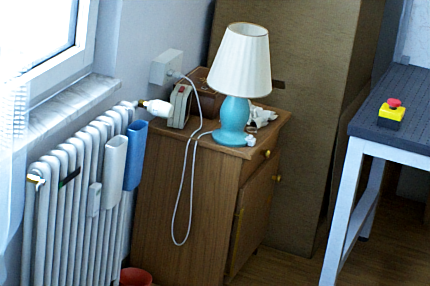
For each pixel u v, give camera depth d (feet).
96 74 9.980
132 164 9.822
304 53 11.705
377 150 10.352
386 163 12.821
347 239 11.573
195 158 10.870
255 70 10.306
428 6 12.023
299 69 11.793
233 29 10.570
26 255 8.779
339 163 12.309
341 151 12.278
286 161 12.234
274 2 11.629
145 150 11.056
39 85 8.916
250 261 12.329
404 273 12.533
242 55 10.251
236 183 10.794
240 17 11.838
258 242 12.138
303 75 11.800
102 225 9.863
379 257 12.819
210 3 12.085
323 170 12.101
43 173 8.421
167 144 10.935
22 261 8.815
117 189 9.580
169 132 10.841
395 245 13.156
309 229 12.423
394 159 10.322
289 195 12.370
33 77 8.780
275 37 11.768
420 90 11.533
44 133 8.646
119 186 9.608
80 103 9.289
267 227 12.619
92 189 9.262
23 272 8.846
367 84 13.043
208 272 11.283
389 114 10.307
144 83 10.789
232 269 11.172
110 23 9.803
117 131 9.617
